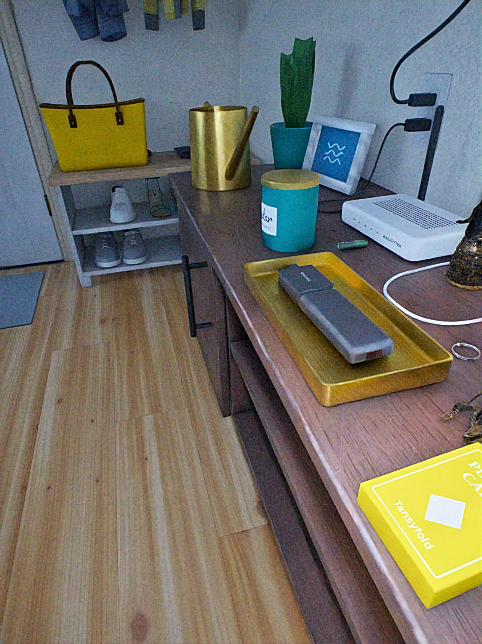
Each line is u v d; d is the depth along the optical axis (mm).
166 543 805
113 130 1487
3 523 849
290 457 548
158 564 772
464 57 634
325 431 314
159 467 954
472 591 219
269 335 424
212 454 981
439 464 264
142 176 1522
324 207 768
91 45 1553
